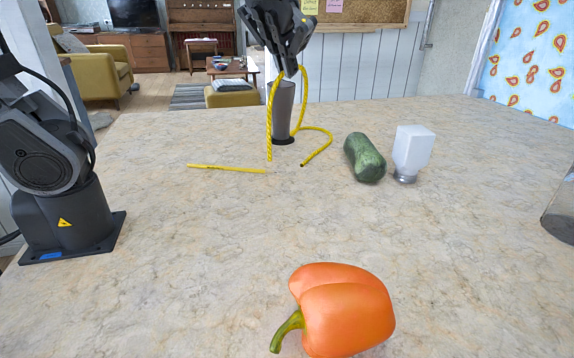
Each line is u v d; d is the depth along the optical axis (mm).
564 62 755
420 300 315
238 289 322
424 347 272
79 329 280
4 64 277
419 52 1463
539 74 816
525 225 425
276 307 304
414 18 1366
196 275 337
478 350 270
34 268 342
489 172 557
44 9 4448
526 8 831
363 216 436
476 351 269
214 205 452
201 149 619
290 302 309
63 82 1220
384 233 405
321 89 1428
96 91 3068
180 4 4642
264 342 273
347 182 517
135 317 292
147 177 519
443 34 1315
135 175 524
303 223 420
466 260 365
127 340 272
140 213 432
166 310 299
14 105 309
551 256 373
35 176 296
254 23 412
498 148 651
